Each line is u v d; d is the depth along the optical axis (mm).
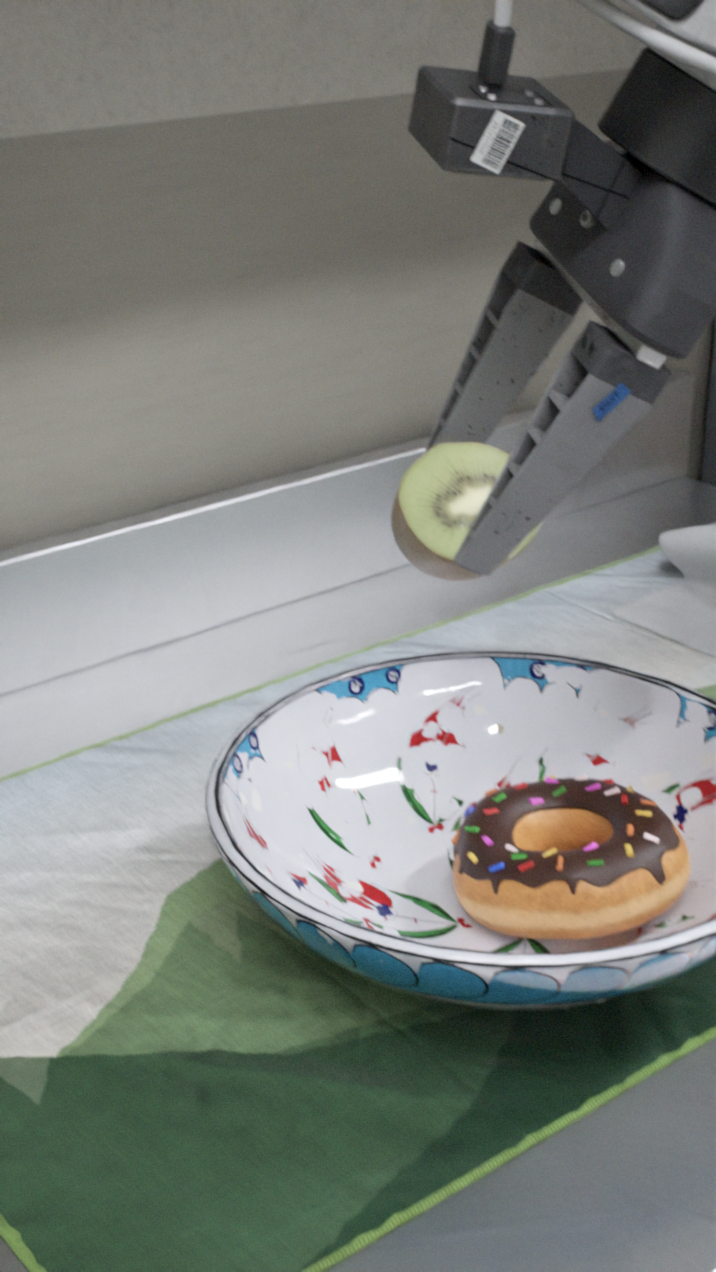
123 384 934
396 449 1065
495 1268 548
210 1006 673
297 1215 568
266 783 722
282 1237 559
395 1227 563
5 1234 562
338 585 1061
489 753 781
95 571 938
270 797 719
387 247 1021
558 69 1059
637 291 528
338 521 1042
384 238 1017
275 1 912
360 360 1038
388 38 968
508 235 1081
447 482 610
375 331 1038
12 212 857
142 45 871
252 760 721
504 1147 597
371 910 702
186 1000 676
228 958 702
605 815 698
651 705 764
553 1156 595
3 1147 600
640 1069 635
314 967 696
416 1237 560
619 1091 624
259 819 702
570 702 782
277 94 933
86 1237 560
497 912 671
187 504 977
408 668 785
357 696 774
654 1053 644
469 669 790
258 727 730
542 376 1146
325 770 752
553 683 786
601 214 548
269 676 947
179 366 954
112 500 957
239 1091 626
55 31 838
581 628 1000
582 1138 603
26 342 887
